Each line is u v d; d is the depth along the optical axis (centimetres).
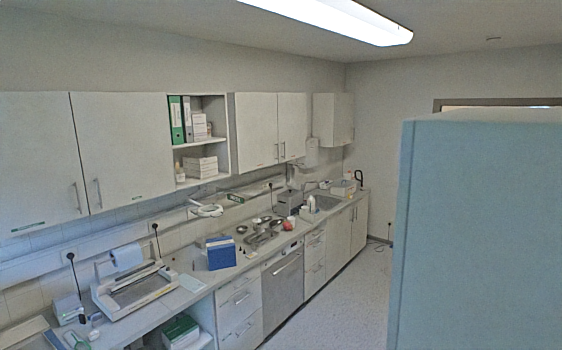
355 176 419.1
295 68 331.4
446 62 342.2
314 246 290.1
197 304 212.6
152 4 148.3
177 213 229.1
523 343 39.6
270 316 253.3
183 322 204.3
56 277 176.6
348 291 326.0
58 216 145.6
